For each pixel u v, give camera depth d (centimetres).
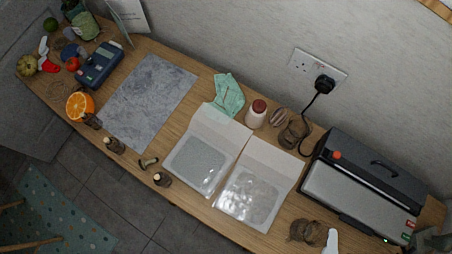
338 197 56.0
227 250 132.8
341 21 41.5
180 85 77.3
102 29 88.4
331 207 56.7
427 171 60.3
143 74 79.3
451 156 48.0
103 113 74.5
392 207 53.9
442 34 28.8
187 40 81.5
